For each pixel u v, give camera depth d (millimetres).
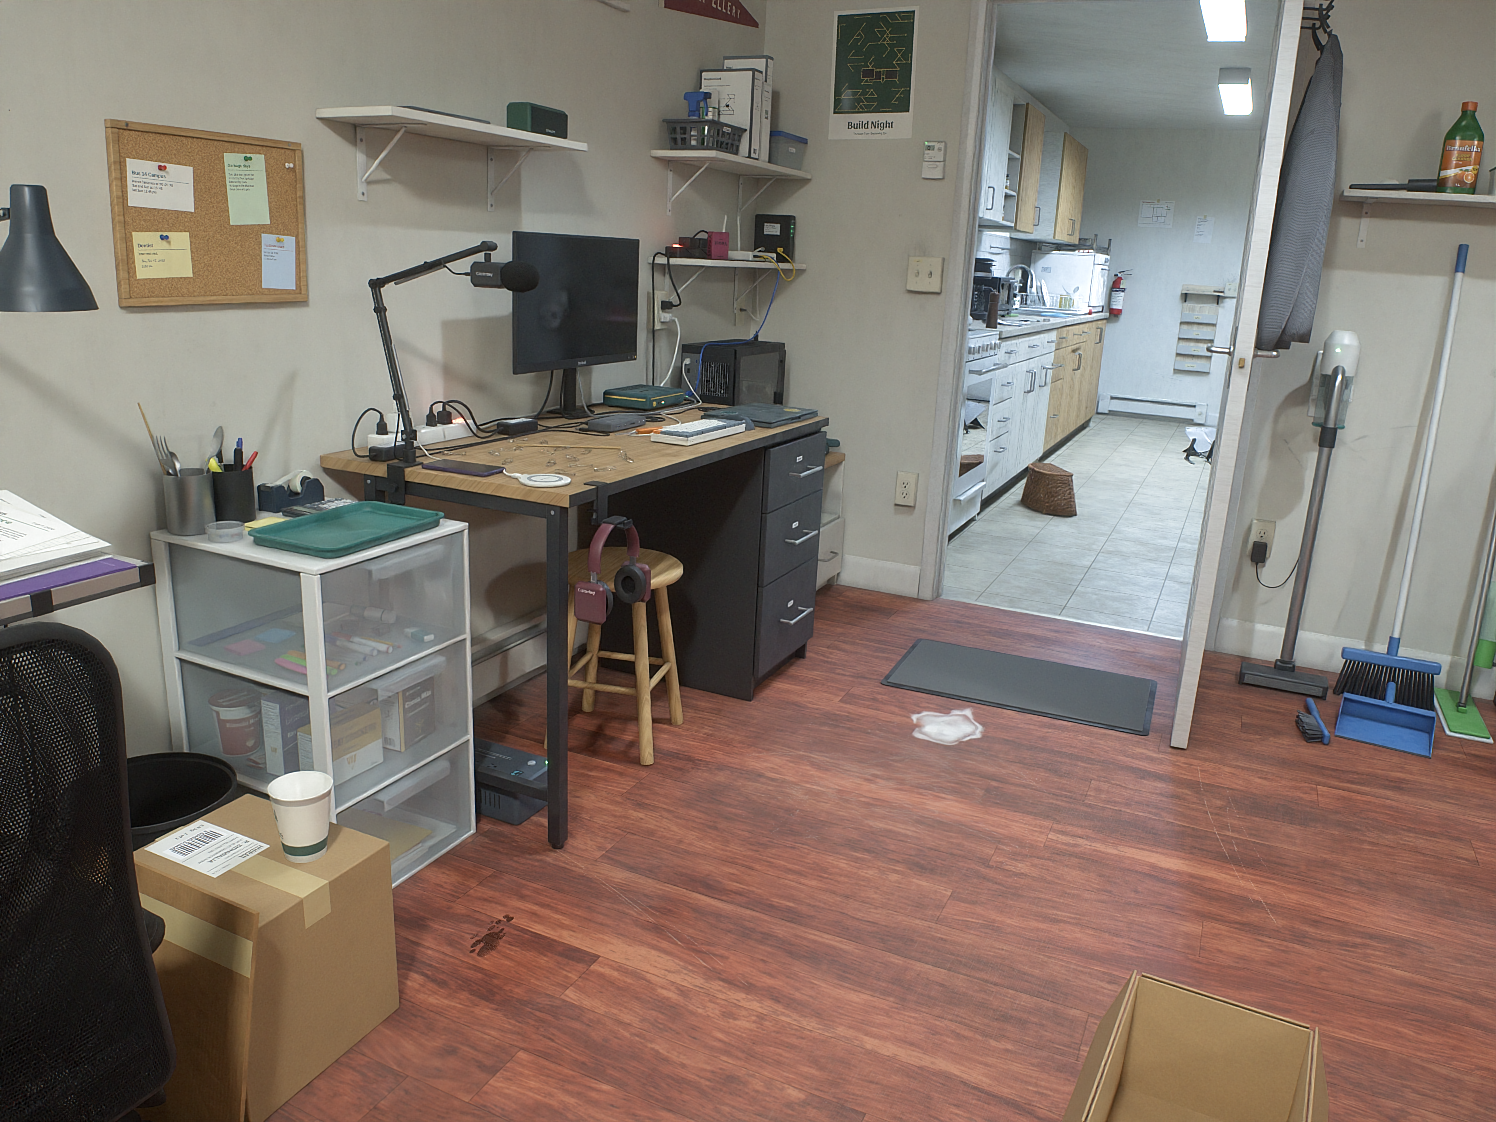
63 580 1193
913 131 3595
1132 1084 1578
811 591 3198
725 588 2903
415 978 1758
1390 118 3011
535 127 2430
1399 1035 1721
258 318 2025
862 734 2781
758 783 2492
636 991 1760
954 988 1807
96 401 1755
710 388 3492
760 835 2266
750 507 2817
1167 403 9253
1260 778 2633
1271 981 1853
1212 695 3155
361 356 2281
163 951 1378
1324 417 3055
